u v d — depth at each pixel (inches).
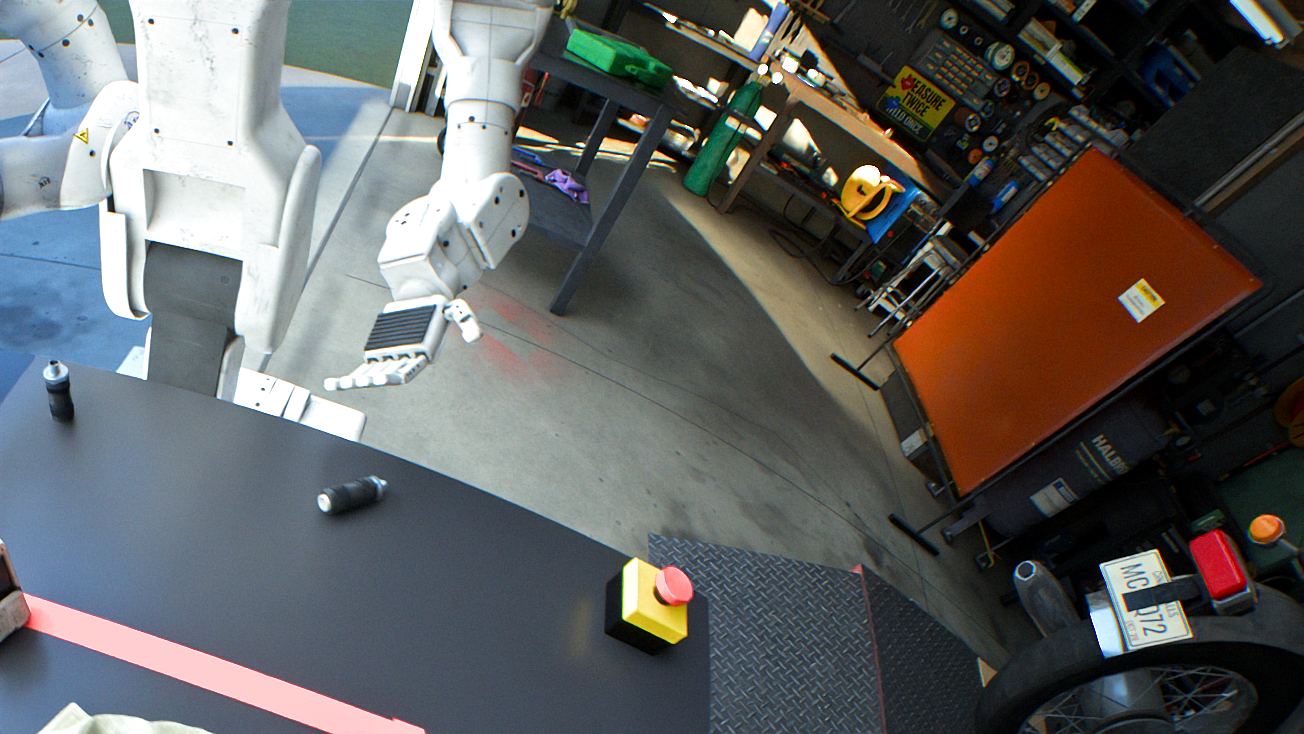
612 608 21.81
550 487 61.35
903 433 72.55
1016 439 44.02
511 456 62.47
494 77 16.85
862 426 73.15
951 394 55.60
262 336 25.16
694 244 87.31
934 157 57.45
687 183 97.36
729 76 80.85
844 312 88.39
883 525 65.17
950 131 56.85
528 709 20.99
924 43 46.09
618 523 60.35
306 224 21.75
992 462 48.71
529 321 71.35
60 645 21.28
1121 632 15.93
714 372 72.03
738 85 82.40
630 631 21.21
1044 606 23.80
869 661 35.19
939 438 58.88
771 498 64.05
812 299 87.51
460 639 21.76
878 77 57.99
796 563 40.78
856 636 36.34
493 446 62.79
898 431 73.84
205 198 20.90
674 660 21.88
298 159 18.82
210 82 15.12
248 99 15.44
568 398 66.49
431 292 21.45
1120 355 26.16
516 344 69.31
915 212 66.14
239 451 24.14
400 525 23.24
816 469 67.29
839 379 77.29
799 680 37.54
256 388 44.66
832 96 63.59
